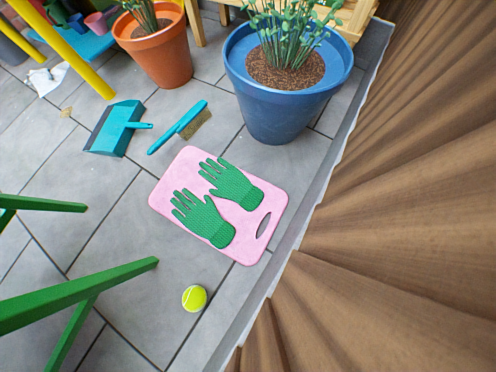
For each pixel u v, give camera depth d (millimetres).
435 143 108
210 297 418
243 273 432
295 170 513
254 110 370
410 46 258
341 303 109
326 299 129
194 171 494
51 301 181
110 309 411
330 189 303
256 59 357
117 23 461
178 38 473
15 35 638
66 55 449
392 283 88
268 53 341
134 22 501
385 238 111
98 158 559
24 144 603
